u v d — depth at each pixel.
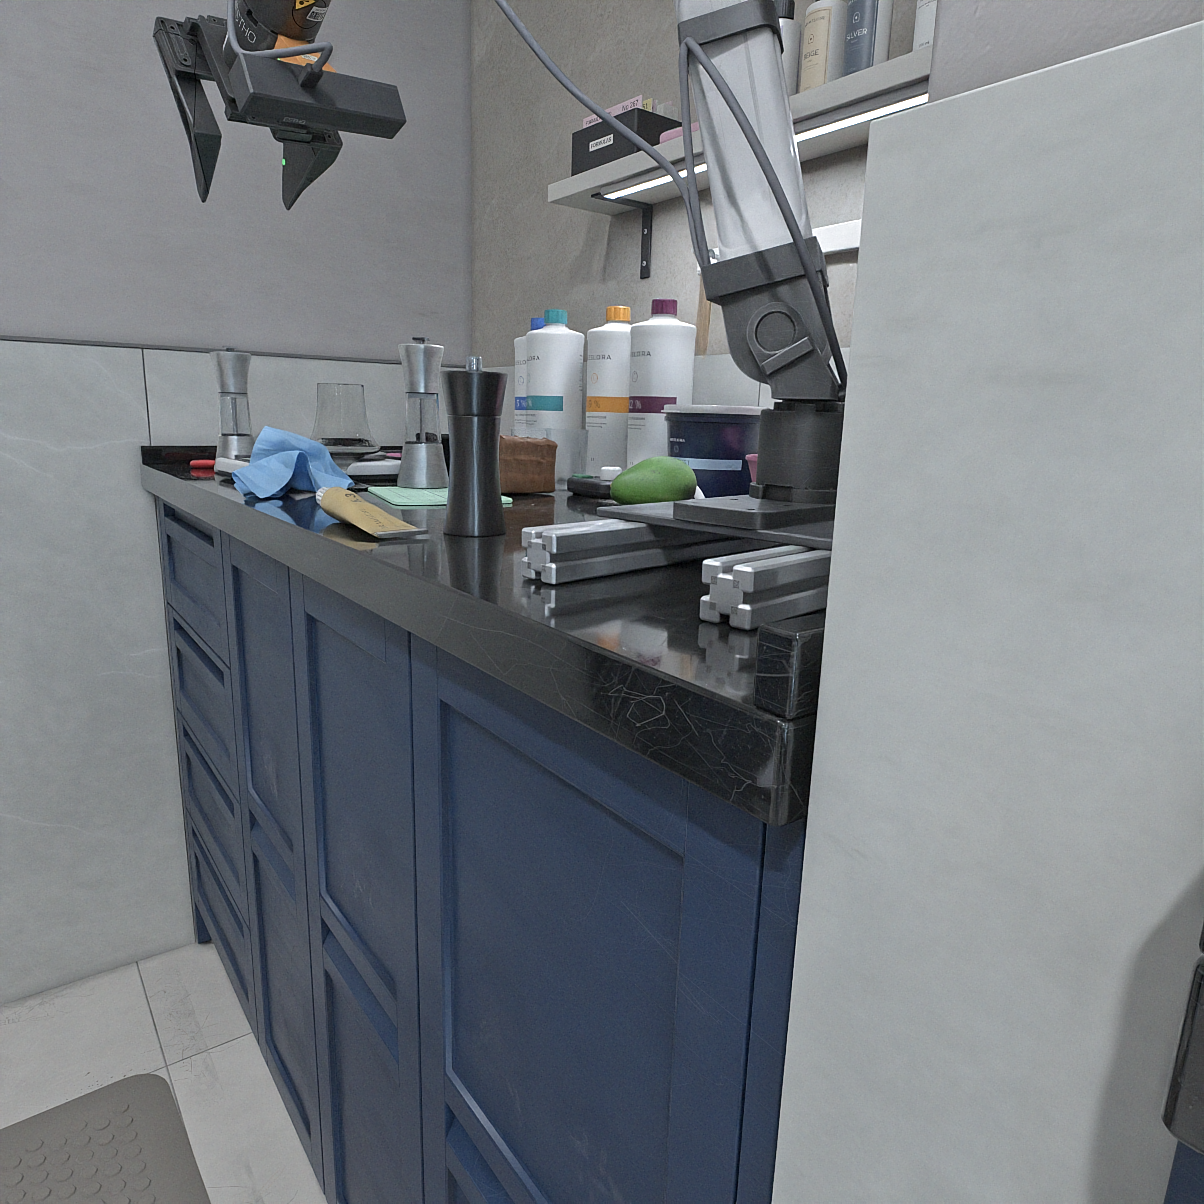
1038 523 0.209
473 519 0.655
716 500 0.524
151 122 1.272
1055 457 0.203
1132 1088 0.205
